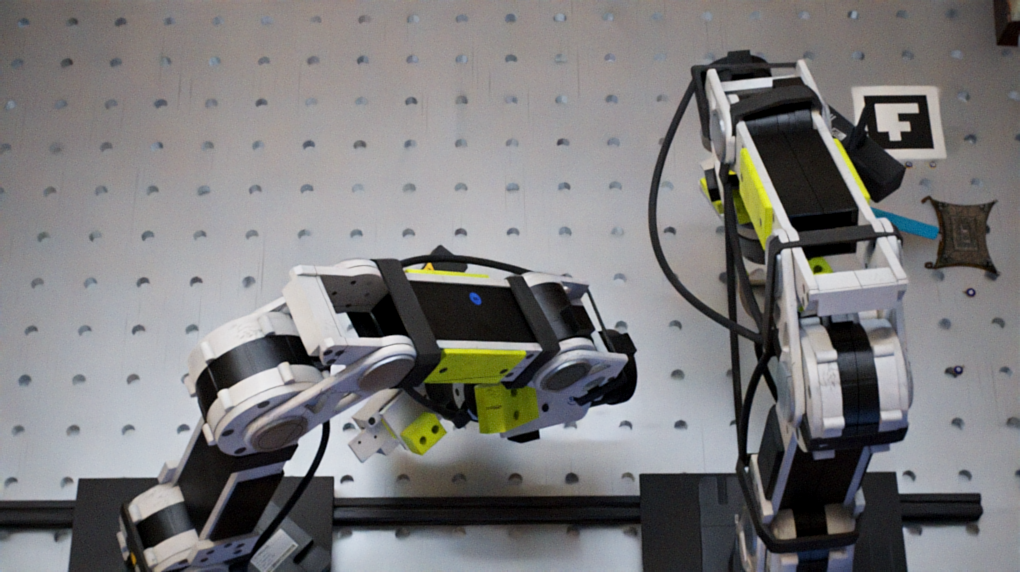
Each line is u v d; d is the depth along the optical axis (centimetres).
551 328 127.5
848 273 111.2
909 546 152.7
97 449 157.7
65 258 166.8
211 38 178.5
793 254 113.1
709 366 160.9
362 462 144.6
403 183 170.3
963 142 171.9
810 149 124.5
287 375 114.4
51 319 163.8
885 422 112.3
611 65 176.5
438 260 133.0
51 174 171.2
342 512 152.5
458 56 177.3
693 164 171.0
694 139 172.3
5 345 162.6
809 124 128.1
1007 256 165.9
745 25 178.6
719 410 158.9
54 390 160.4
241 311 164.0
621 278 166.3
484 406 131.7
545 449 157.3
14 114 174.5
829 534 130.0
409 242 167.3
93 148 172.5
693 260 166.1
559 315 129.0
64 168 171.5
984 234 166.5
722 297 164.2
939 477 155.7
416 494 155.4
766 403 159.1
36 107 174.8
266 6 180.3
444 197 169.5
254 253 166.9
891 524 150.9
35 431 158.6
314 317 112.2
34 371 161.3
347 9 180.0
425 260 131.9
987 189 169.4
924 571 151.7
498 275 165.5
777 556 131.8
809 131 126.7
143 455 157.4
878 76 175.6
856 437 113.5
